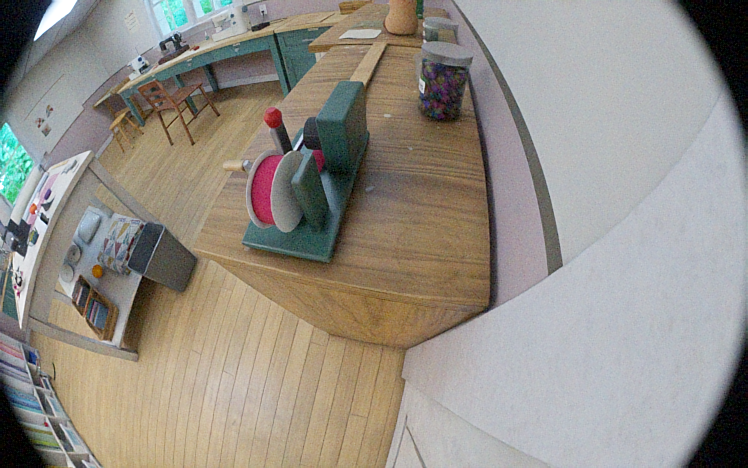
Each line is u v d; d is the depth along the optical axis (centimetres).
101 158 226.9
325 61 56.1
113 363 94.5
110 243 107.8
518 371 14.7
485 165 39.0
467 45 54.2
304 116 42.6
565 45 11.9
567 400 8.2
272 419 89.6
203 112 218.7
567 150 14.8
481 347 23.5
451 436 27.1
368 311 37.9
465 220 30.3
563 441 6.8
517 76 23.8
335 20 129.6
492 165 35.1
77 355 90.6
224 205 33.6
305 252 27.5
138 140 220.1
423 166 34.8
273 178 21.2
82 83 139.0
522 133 23.9
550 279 13.7
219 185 158.1
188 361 101.5
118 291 102.2
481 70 41.4
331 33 71.7
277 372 100.9
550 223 17.5
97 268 102.1
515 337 16.8
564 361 9.9
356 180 34.1
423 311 31.2
